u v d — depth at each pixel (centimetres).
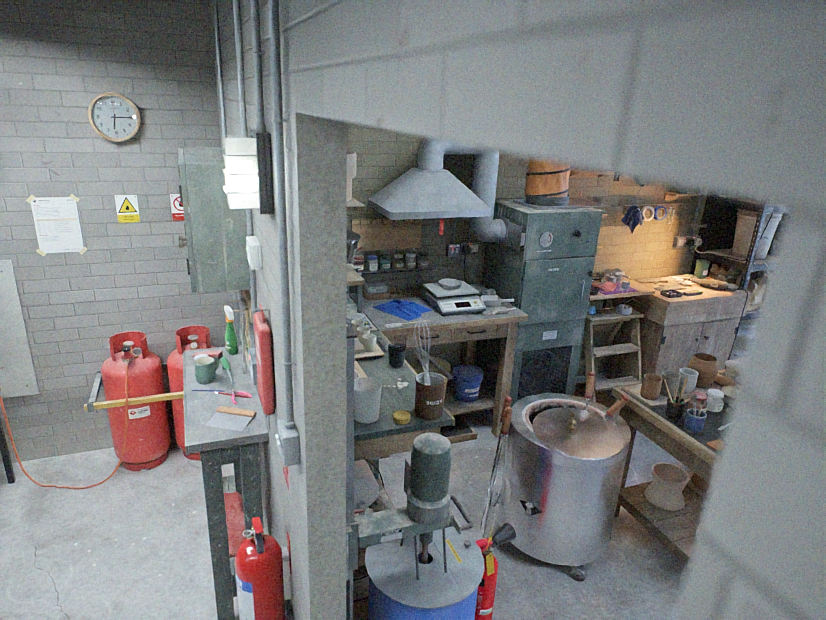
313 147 111.7
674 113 25.5
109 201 312.5
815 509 21.2
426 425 232.5
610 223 436.7
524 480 265.8
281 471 186.2
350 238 215.3
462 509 203.0
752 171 22.3
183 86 305.8
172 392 336.4
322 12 82.3
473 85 42.5
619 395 291.9
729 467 24.5
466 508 319.5
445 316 347.1
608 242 442.3
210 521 221.2
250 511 226.0
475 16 41.3
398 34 55.6
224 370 258.3
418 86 52.2
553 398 295.0
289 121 115.0
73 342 331.1
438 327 335.4
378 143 353.0
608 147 29.7
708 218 469.9
